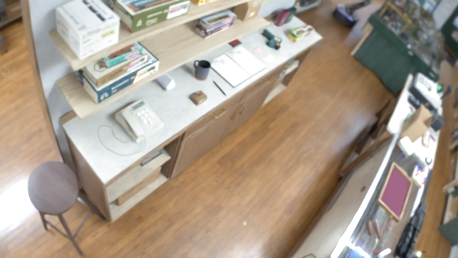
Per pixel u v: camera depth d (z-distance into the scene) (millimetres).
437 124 2489
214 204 2441
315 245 1860
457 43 7020
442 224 3046
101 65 1190
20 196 1893
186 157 2206
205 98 1819
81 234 1937
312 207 2707
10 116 2218
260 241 2367
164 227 2198
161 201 2313
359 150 3092
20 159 2056
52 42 1037
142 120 1565
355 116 3688
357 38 5092
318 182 2896
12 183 1917
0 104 2235
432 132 2525
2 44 2609
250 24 1911
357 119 3668
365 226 1867
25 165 2048
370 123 3541
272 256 2316
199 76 1892
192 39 1642
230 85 1979
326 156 3126
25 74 2517
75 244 1684
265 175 2756
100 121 1531
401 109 2522
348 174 2764
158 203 2295
